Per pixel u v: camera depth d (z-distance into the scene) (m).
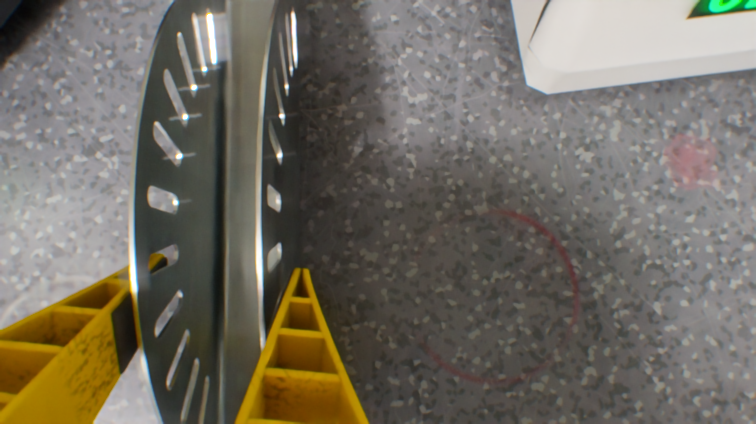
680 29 0.170
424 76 0.214
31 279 0.202
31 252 0.203
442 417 0.198
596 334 0.203
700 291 0.205
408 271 0.204
